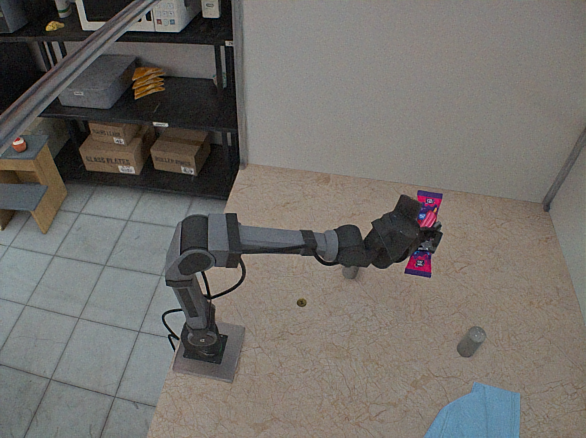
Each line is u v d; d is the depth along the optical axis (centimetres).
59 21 185.5
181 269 68.2
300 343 102.5
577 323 106.4
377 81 118.9
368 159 140.0
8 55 208.8
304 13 107.7
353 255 74.2
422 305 110.9
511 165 131.5
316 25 109.7
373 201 138.3
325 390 94.0
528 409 89.8
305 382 95.3
